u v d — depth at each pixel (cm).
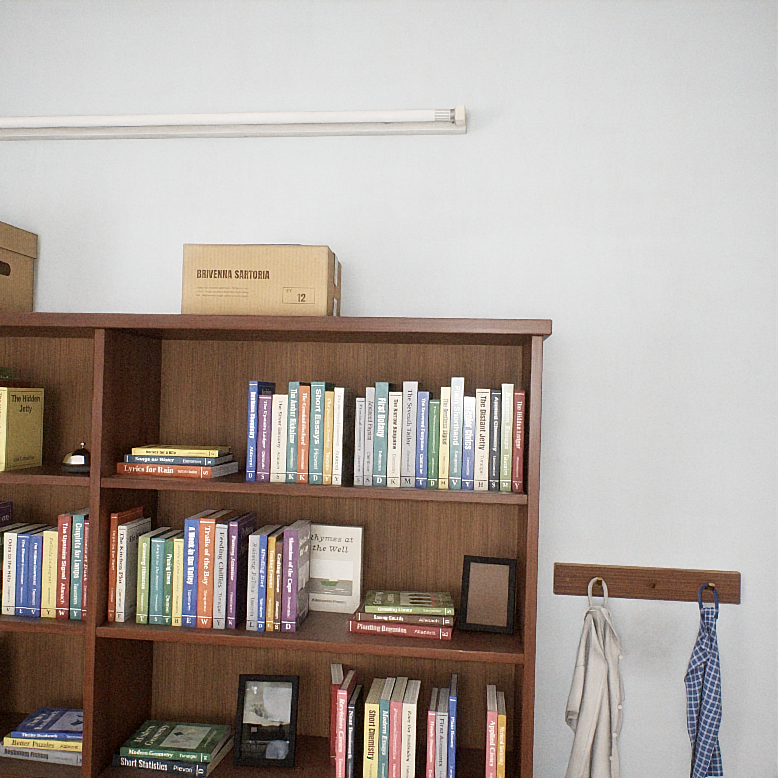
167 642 182.7
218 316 150.9
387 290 179.3
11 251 177.8
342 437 153.8
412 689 158.8
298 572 155.7
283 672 179.3
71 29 189.3
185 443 182.8
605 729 164.7
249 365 181.2
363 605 160.4
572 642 173.3
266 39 183.5
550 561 174.1
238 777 157.8
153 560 158.1
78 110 188.8
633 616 171.8
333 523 178.4
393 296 179.1
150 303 186.0
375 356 177.8
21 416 167.2
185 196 185.3
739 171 170.5
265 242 182.8
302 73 182.3
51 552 160.5
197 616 156.3
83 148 188.5
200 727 171.3
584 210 174.3
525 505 150.4
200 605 156.2
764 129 170.0
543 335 144.5
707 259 171.0
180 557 157.1
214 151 184.6
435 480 151.3
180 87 185.8
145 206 186.4
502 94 176.8
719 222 170.8
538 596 174.3
